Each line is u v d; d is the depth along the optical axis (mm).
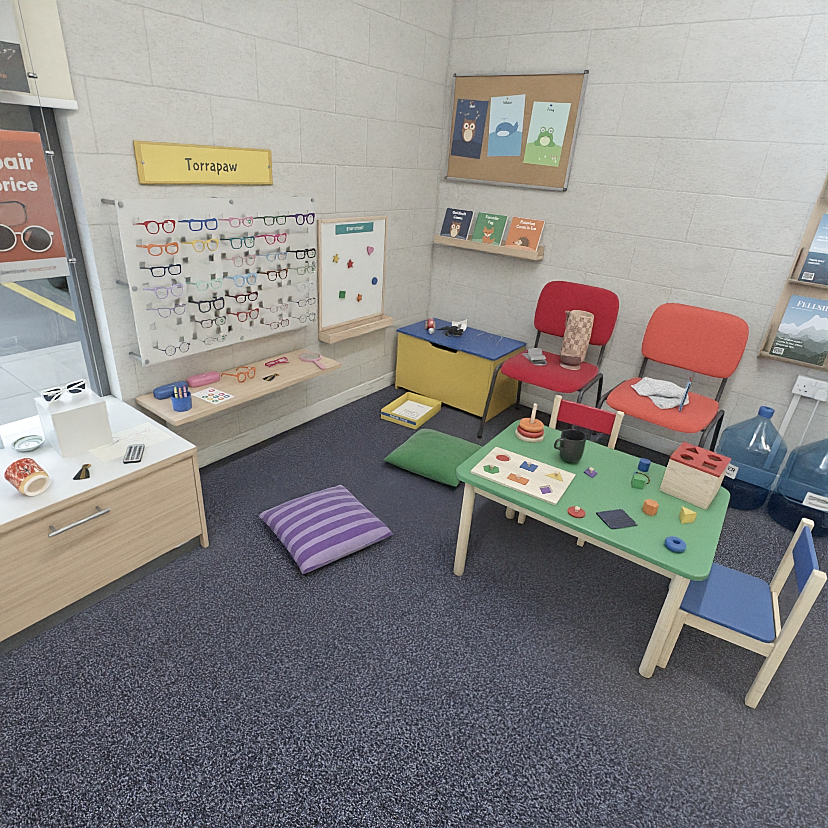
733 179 2369
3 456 1689
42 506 1479
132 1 1699
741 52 2217
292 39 2187
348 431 2926
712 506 1690
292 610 1769
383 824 1223
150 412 2211
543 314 2971
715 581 1664
